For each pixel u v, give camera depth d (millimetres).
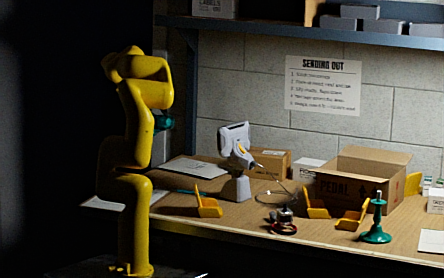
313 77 3359
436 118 3207
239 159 3003
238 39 3452
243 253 3644
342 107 3339
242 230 2762
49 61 4545
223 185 3063
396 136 3282
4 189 4318
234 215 2902
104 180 2669
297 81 3388
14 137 4344
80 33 4785
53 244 4792
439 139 3219
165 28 3554
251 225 2812
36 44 4418
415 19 3124
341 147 3377
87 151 5008
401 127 3267
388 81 3250
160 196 3060
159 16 3258
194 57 3503
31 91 4430
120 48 5462
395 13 3148
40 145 4565
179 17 3226
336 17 3070
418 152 3261
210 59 3517
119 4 5382
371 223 2861
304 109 3401
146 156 2659
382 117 3288
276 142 3480
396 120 3269
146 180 2659
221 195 3066
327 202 3019
